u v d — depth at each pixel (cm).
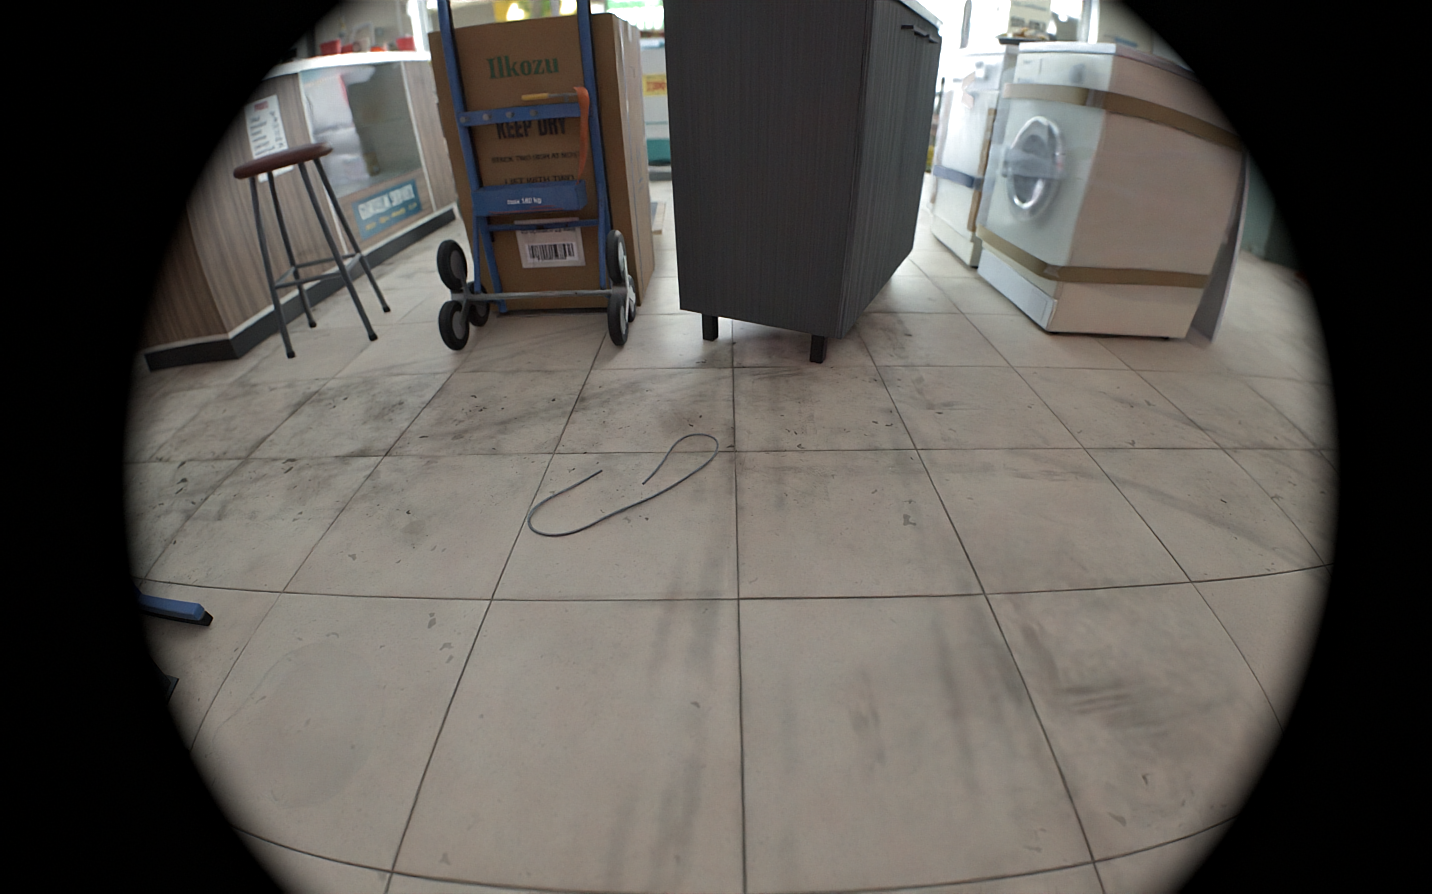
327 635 77.4
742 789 61.6
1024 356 153.1
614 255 146.6
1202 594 81.8
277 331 180.6
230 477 109.9
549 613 81.8
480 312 170.1
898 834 56.6
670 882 53.2
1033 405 130.6
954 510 99.9
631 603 83.4
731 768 63.3
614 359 152.2
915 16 128.8
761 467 111.0
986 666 73.5
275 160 127.3
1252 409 131.0
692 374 144.5
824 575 87.5
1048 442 117.6
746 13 103.6
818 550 92.0
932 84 162.4
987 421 124.6
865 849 55.5
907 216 177.6
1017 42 176.5
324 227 146.5
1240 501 100.4
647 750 65.0
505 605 83.0
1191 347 162.6
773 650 76.4
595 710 69.3
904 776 61.9
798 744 65.5
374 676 72.2
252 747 61.8
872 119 111.2
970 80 193.2
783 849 55.8
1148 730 64.1
